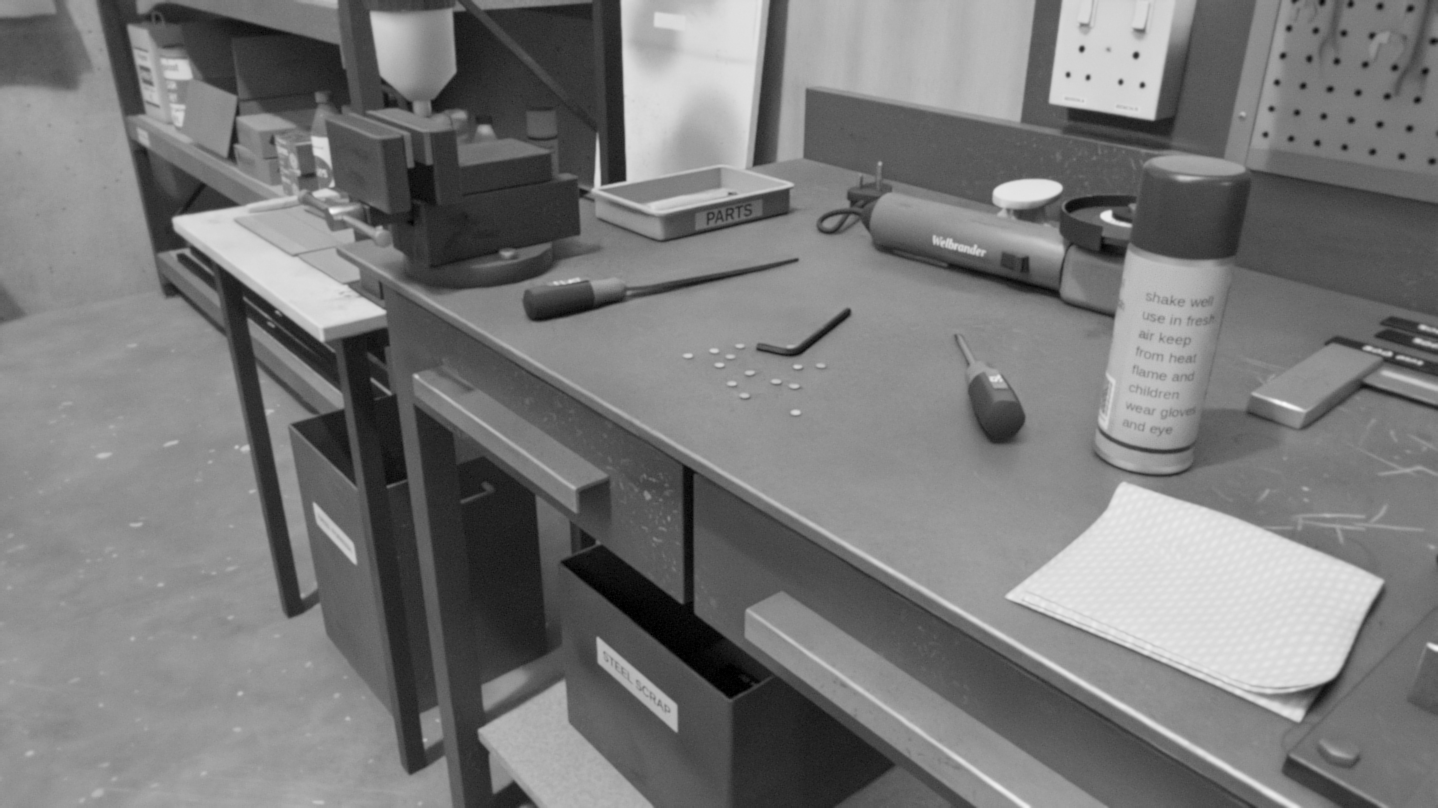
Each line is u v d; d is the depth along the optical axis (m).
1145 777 0.549
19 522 2.258
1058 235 1.014
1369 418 0.796
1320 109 1.022
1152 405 0.694
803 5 1.736
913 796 1.349
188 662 1.851
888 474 0.715
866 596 0.682
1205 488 0.700
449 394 1.043
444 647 1.369
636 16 1.963
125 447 2.565
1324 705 0.513
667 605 1.514
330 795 1.580
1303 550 0.601
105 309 3.410
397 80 1.256
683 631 1.555
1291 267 1.083
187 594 2.030
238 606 1.997
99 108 3.287
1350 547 0.637
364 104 1.865
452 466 1.285
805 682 0.760
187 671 1.830
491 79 2.817
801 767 1.251
